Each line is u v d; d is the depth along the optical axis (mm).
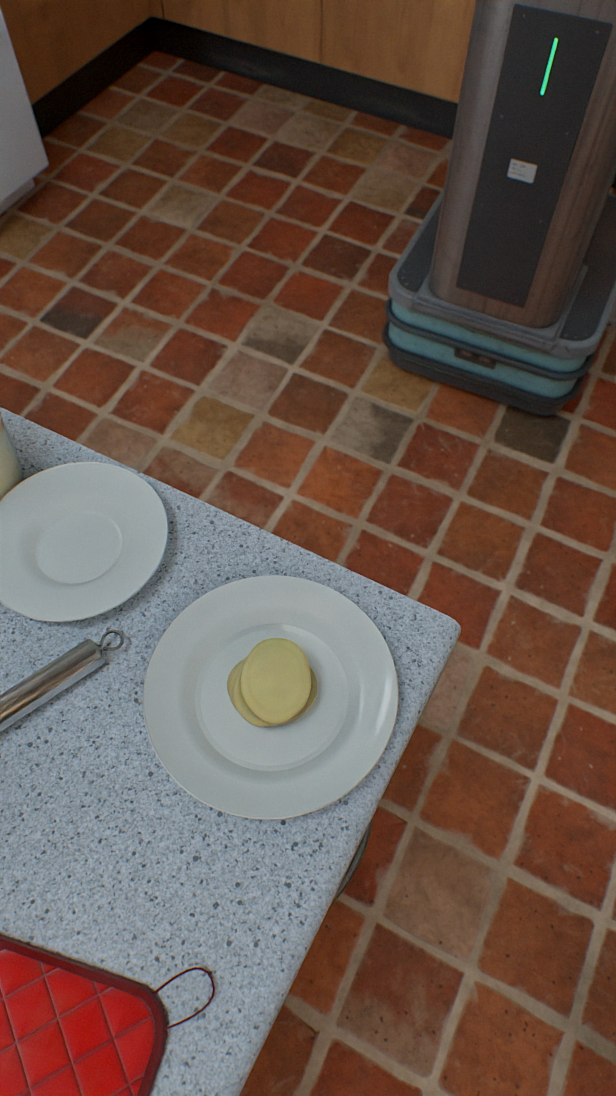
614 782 1375
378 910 1266
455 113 2350
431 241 1743
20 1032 408
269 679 489
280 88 2575
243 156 2377
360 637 521
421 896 1276
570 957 1230
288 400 1850
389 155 2382
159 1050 406
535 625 1538
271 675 490
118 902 450
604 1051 1165
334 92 2491
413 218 2222
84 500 586
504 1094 1135
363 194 2278
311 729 500
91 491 586
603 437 1794
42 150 2125
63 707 512
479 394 1811
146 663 529
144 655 532
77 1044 405
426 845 1318
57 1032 408
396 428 1806
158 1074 406
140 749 497
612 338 1967
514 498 1701
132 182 2304
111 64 2543
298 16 2305
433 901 1272
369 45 2268
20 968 424
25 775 488
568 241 1389
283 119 2485
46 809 477
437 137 2435
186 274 2090
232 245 2155
